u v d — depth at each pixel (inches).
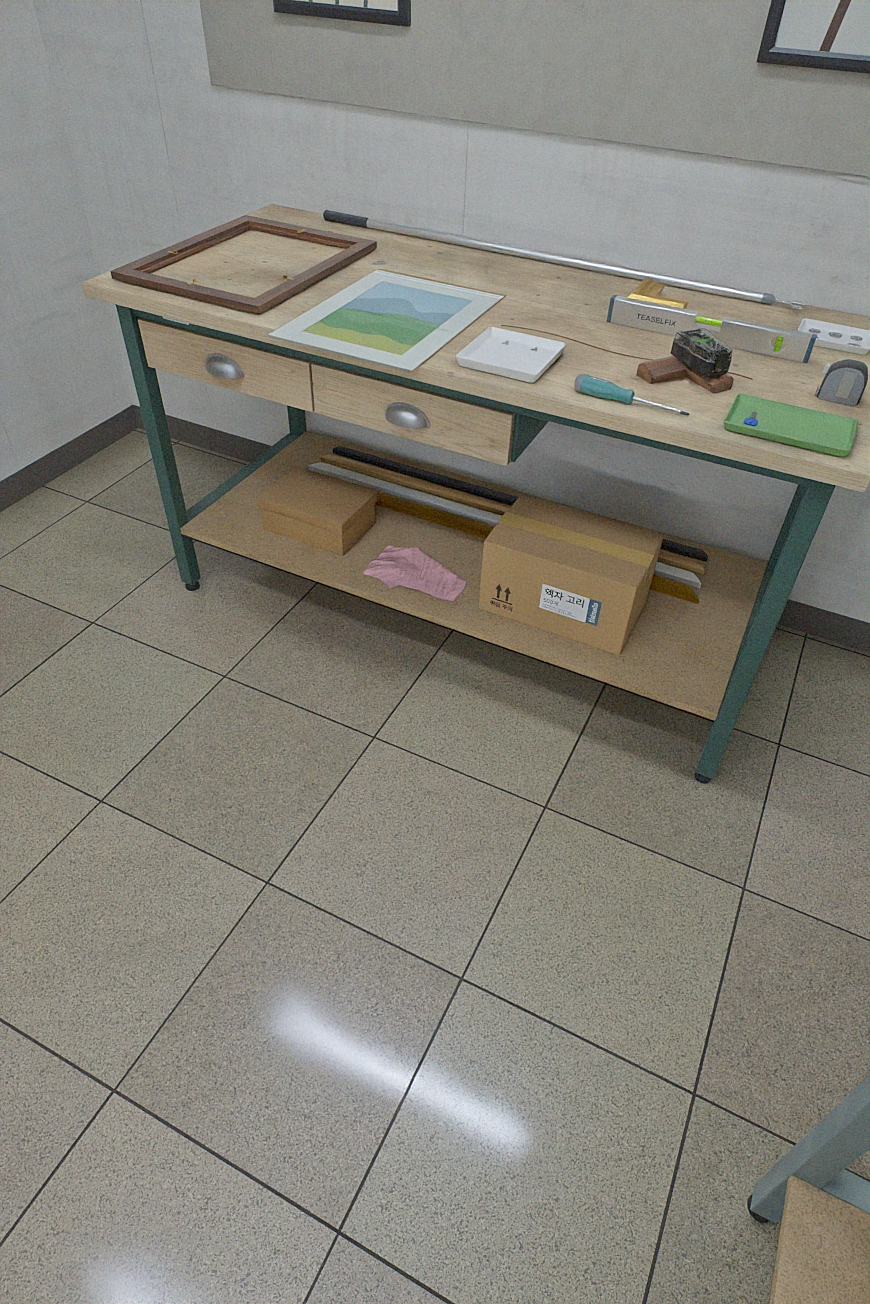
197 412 111.30
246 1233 48.61
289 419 99.96
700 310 68.40
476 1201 50.13
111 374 110.84
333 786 72.64
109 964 60.22
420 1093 54.46
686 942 62.89
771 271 70.12
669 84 64.98
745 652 63.36
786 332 60.60
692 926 63.89
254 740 76.23
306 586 93.09
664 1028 58.08
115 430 114.55
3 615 87.85
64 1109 53.14
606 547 72.18
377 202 81.96
